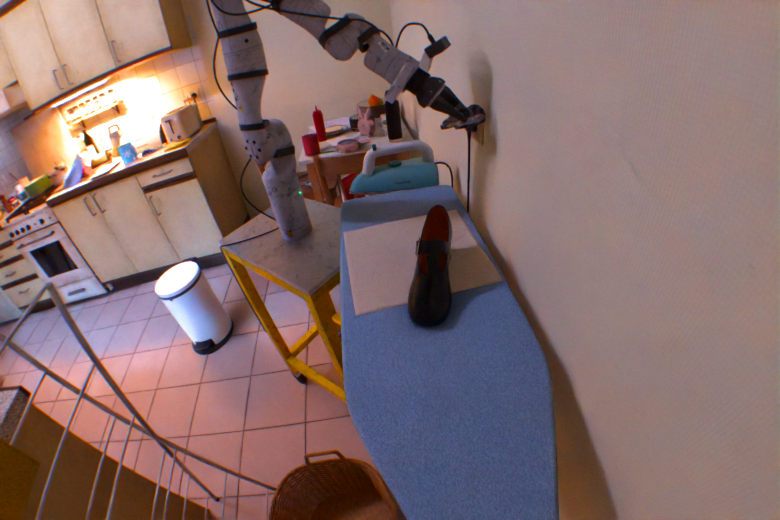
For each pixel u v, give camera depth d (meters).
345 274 0.721
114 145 1.732
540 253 0.591
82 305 1.996
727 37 0.165
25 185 1.611
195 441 1.270
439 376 0.528
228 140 2.116
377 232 0.832
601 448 0.469
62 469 0.502
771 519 0.177
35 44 1.005
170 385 1.486
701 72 0.200
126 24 1.193
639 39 0.249
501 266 0.817
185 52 1.629
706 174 0.228
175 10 1.362
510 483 0.400
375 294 0.670
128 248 1.860
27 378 1.457
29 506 0.377
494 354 0.553
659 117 0.261
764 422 0.196
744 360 0.217
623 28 0.262
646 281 0.333
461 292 0.664
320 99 2.106
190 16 1.491
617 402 0.418
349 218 0.892
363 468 1.002
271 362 1.596
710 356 0.255
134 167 1.531
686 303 0.279
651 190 0.298
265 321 1.197
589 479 0.514
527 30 0.438
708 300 0.251
